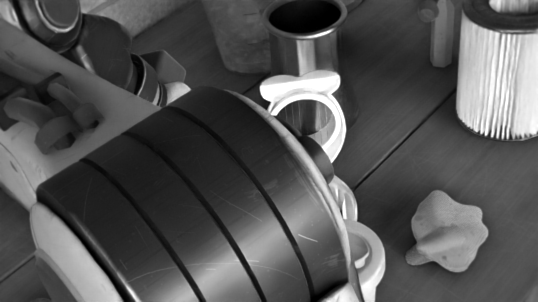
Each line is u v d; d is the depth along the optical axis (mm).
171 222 187
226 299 189
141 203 188
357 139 929
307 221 197
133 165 195
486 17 830
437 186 860
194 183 191
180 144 198
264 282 193
